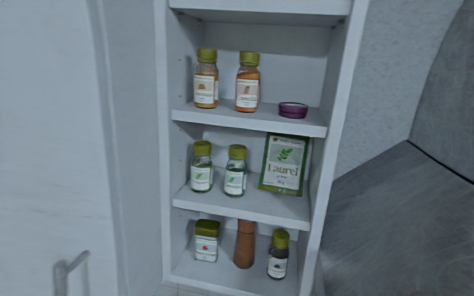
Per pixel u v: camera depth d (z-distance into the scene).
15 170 0.365
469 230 0.327
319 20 0.421
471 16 0.456
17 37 0.303
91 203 0.359
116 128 0.343
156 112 0.440
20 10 0.293
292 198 0.535
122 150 0.362
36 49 0.303
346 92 0.373
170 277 0.552
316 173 0.472
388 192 0.459
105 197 0.351
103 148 0.328
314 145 0.558
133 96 0.371
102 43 0.302
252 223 0.543
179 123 0.492
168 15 0.401
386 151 0.574
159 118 0.444
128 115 0.365
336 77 0.393
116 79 0.331
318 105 0.562
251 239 0.558
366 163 0.589
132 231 0.415
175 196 0.512
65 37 0.292
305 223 0.463
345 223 0.467
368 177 0.538
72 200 0.364
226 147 0.635
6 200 0.383
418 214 0.380
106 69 0.316
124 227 0.391
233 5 0.379
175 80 0.453
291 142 0.571
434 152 0.463
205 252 0.577
